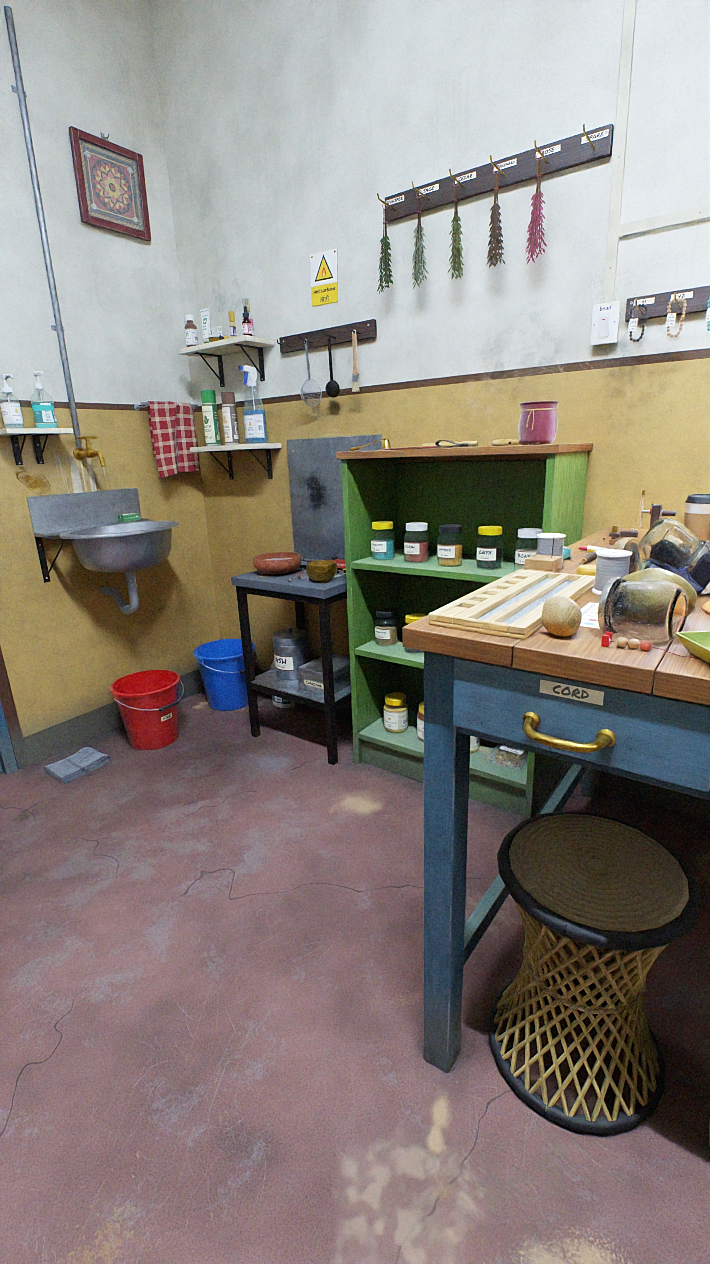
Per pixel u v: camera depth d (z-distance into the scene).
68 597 2.050
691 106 1.202
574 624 0.661
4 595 1.874
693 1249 0.736
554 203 1.403
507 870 0.882
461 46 1.424
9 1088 0.968
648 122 1.252
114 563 1.866
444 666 0.746
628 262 1.348
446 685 0.752
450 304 1.623
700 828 1.562
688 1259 0.727
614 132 1.293
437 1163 0.845
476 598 0.820
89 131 1.851
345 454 1.628
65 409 1.938
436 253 1.606
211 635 2.618
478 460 1.702
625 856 0.894
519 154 1.402
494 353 1.589
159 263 2.127
